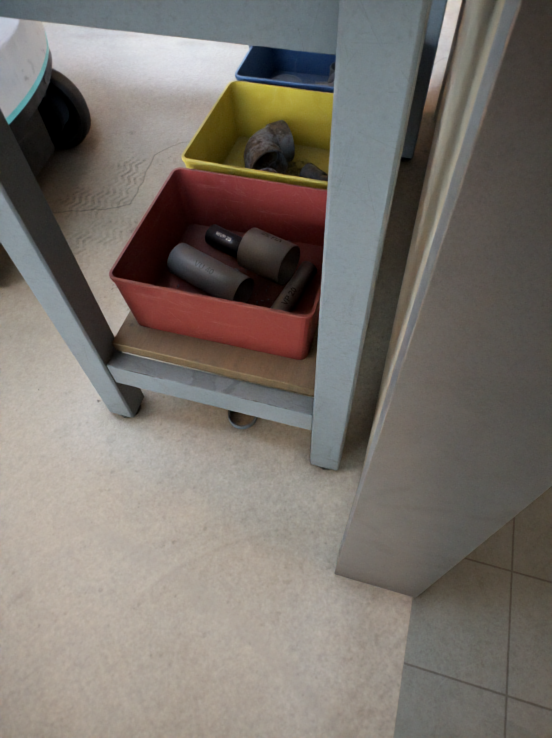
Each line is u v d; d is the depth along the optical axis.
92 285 1.004
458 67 0.629
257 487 0.771
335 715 0.613
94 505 0.763
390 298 0.964
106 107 1.348
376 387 0.859
